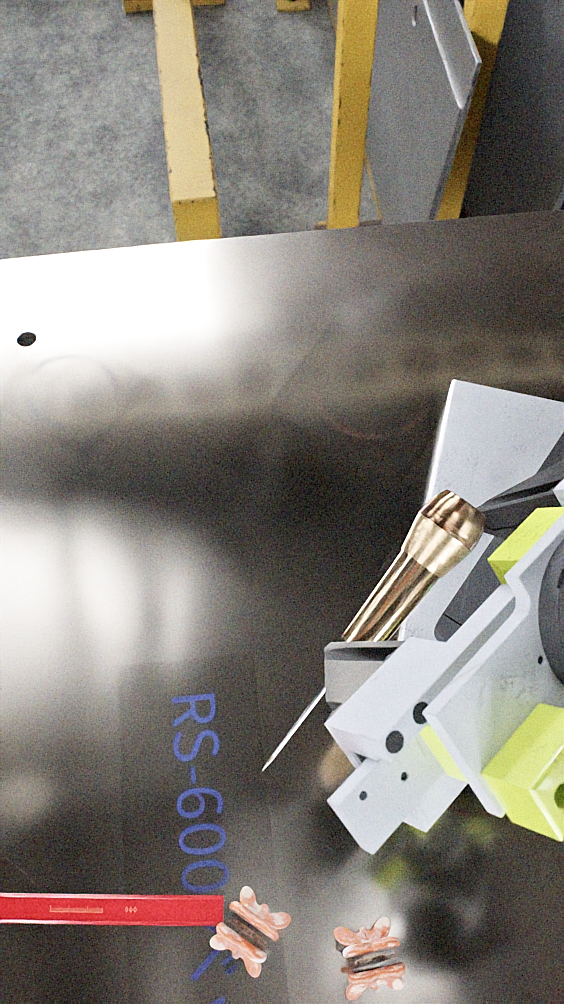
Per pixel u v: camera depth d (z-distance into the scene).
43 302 0.637
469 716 0.236
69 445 0.578
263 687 0.499
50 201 1.578
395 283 0.643
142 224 1.548
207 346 0.616
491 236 0.665
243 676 0.503
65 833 0.462
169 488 0.562
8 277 0.648
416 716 0.240
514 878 0.450
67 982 0.428
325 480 0.564
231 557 0.538
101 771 0.477
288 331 0.622
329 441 0.578
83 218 1.556
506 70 1.215
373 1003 0.423
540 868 0.452
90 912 0.437
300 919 0.441
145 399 0.595
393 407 0.590
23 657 0.509
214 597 0.526
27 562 0.538
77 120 1.684
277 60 1.767
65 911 0.437
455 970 0.430
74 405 0.593
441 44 1.067
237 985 0.427
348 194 1.191
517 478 0.546
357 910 0.443
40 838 0.461
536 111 1.128
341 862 0.454
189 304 0.634
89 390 0.599
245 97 1.712
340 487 0.561
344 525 0.548
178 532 0.547
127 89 1.727
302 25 1.824
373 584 0.529
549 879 0.449
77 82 1.739
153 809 0.468
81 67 1.762
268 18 1.836
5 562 0.538
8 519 0.552
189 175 1.110
